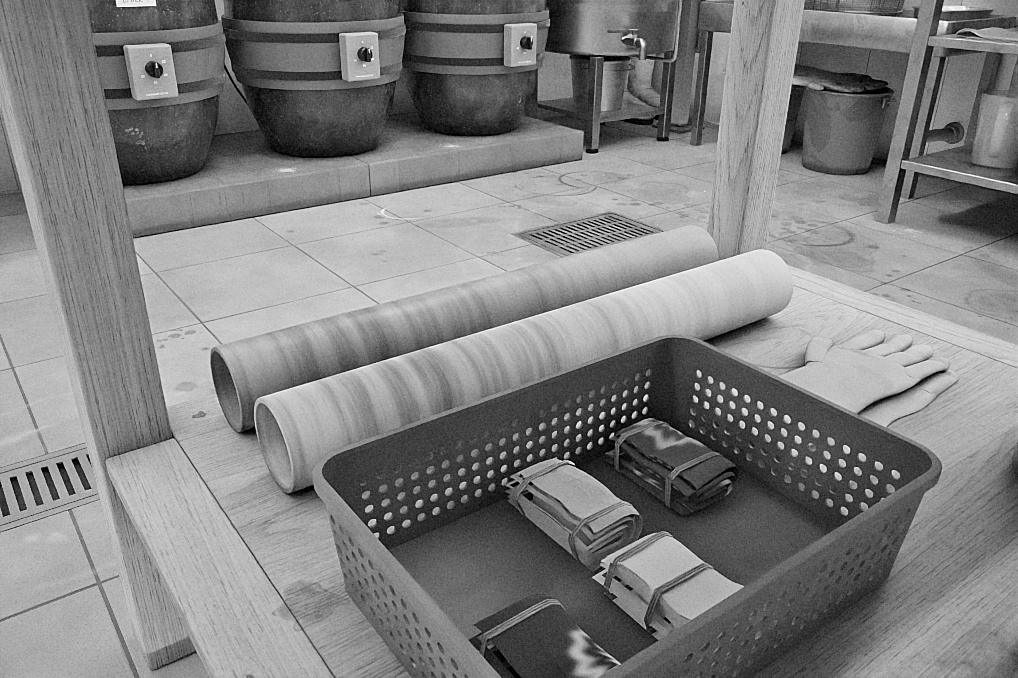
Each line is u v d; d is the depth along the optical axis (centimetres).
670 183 236.5
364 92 213.9
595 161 259.3
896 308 96.3
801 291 100.7
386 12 210.2
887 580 55.0
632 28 254.1
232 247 183.7
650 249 92.7
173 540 57.9
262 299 157.4
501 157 241.5
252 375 67.2
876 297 99.2
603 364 64.2
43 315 149.8
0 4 52.3
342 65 203.9
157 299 156.9
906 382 77.0
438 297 78.6
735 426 65.4
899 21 213.5
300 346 70.0
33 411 119.5
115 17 173.0
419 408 64.6
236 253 180.2
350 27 202.4
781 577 42.4
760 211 107.9
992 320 152.1
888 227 201.8
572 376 62.5
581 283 86.2
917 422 73.3
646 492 62.9
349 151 223.0
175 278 166.6
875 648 49.7
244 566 55.6
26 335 142.2
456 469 58.2
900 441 54.2
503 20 227.8
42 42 54.3
